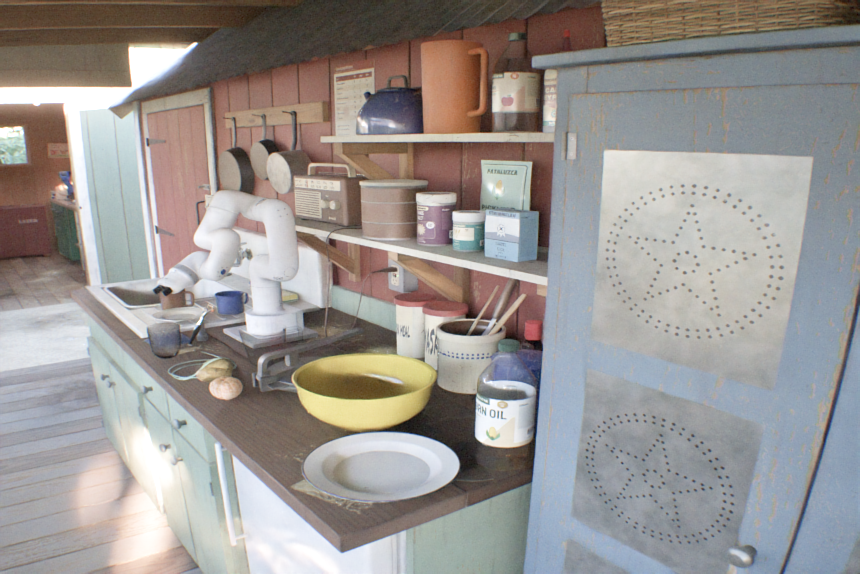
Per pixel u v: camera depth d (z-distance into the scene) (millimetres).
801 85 578
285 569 1335
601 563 905
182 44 5298
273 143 2350
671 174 709
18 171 7594
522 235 1246
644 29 786
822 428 625
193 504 1697
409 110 1466
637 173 744
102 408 2610
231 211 1709
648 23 780
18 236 7349
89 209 5238
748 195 644
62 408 3184
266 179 2411
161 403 1727
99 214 5307
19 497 2335
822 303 606
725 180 661
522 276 1166
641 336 785
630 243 772
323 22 2174
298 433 1266
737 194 653
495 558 1148
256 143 2380
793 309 630
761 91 610
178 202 3360
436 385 1518
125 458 2425
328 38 1918
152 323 2022
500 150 1487
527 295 1512
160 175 3531
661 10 759
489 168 1450
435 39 1582
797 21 639
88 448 2758
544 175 1399
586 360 863
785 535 673
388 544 1026
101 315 2135
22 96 4732
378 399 1173
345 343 1837
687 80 692
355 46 1672
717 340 704
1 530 2113
